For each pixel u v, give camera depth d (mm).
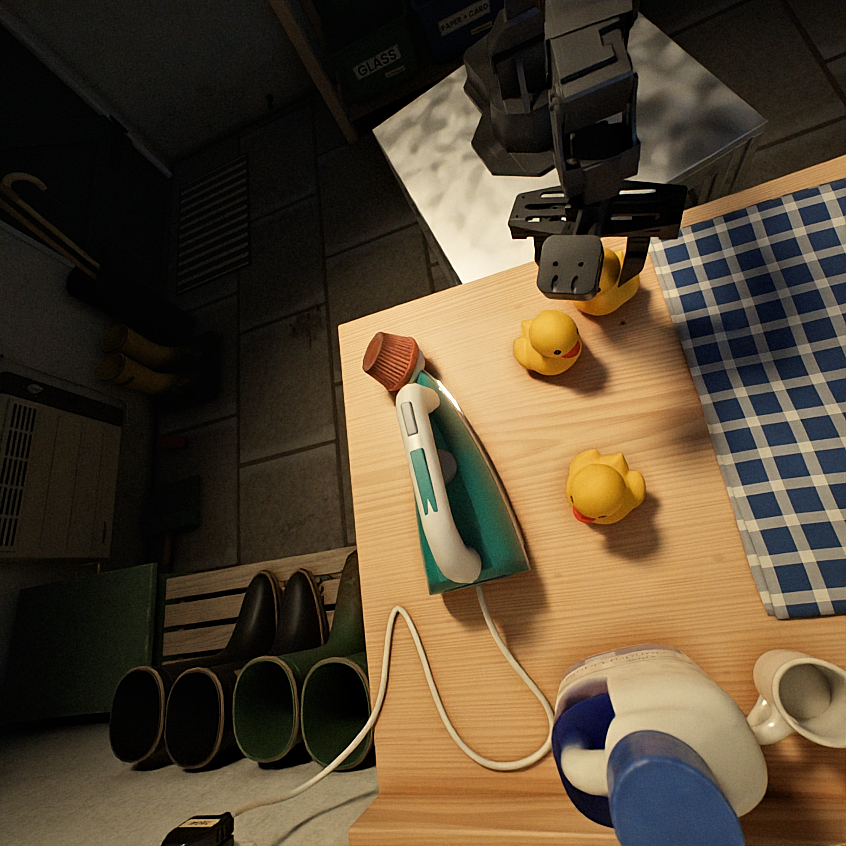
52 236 1828
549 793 446
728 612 436
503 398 573
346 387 659
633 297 551
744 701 415
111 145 2198
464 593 525
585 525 500
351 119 2005
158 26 2000
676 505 475
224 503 1805
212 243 2264
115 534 1757
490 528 464
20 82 1868
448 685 503
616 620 466
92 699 1208
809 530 430
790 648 414
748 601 433
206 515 1819
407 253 1832
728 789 260
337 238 1988
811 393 460
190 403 1993
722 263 524
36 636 1337
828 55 1469
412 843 413
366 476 609
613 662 396
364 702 808
